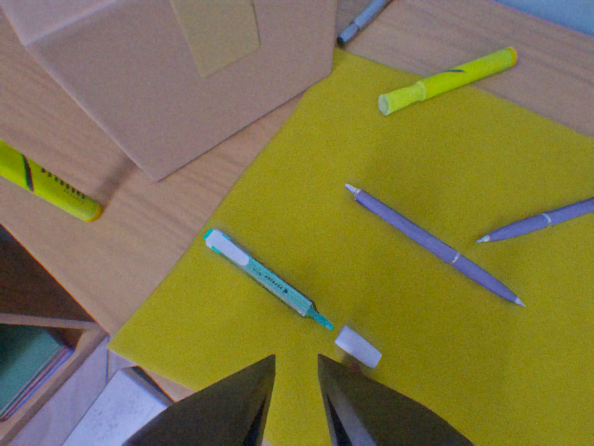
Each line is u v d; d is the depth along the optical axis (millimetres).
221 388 91
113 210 235
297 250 213
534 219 203
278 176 237
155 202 235
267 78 228
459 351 184
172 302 204
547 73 262
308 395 179
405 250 209
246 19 182
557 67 264
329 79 271
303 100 263
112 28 144
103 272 216
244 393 88
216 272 210
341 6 309
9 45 315
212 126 230
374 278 203
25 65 302
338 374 104
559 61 266
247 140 253
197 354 191
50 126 270
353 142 245
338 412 94
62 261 221
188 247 218
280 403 178
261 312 199
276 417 176
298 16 203
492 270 201
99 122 174
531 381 176
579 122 242
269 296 203
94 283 213
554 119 244
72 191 206
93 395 860
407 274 203
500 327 188
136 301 207
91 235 228
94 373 882
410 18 297
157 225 228
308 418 175
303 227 220
